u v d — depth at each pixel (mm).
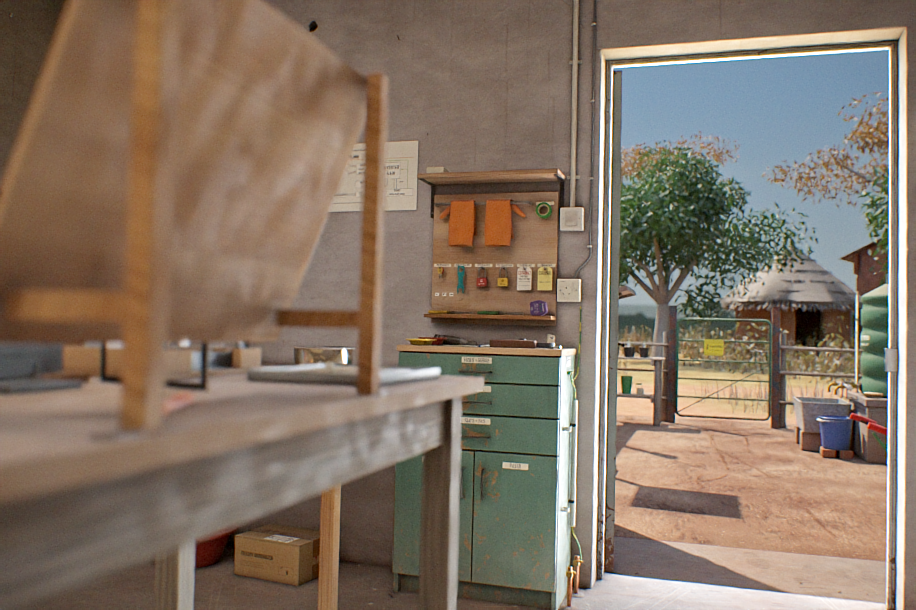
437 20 3309
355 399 845
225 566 3197
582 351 3075
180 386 918
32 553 486
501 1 3232
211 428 597
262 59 736
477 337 3200
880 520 4306
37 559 490
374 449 987
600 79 3101
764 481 5426
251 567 3061
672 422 8946
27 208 566
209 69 678
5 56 3510
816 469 5970
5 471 421
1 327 587
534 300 3116
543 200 3123
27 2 3616
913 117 2774
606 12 3106
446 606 1237
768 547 3698
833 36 2901
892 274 2887
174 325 776
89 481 480
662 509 4466
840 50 2974
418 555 2897
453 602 1264
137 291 538
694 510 4455
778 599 2955
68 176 588
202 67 669
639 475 5537
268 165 812
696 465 6035
